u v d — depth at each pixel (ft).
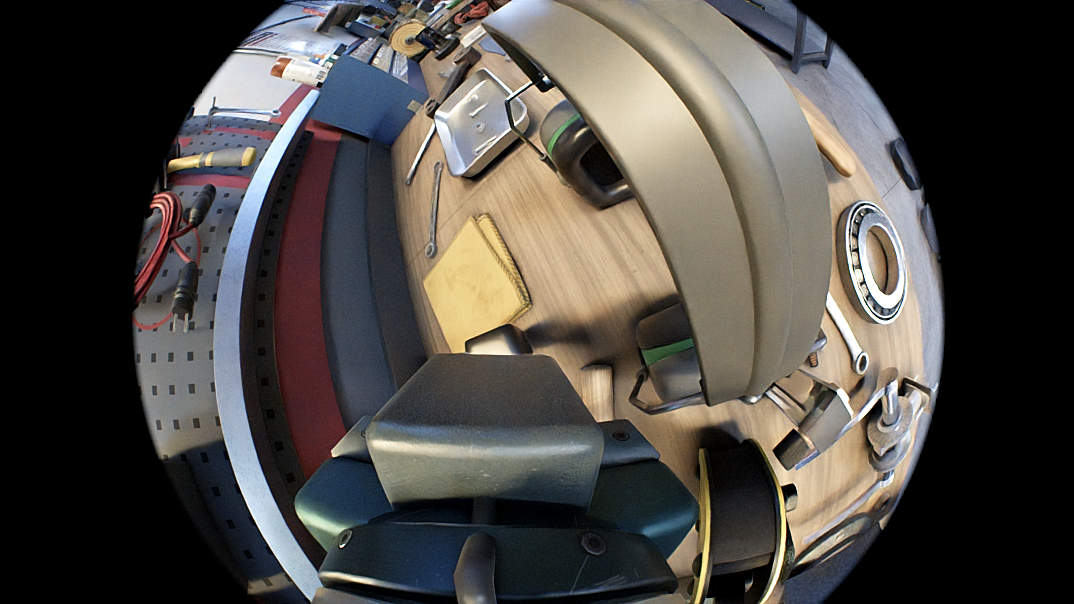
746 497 0.244
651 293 0.654
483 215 0.952
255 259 0.480
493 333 0.472
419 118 1.410
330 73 0.654
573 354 0.787
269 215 0.631
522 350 0.478
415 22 1.196
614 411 0.714
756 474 0.279
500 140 0.800
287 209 0.806
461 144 1.020
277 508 0.195
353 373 0.920
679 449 0.599
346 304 1.024
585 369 0.694
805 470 0.339
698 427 0.574
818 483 0.286
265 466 0.254
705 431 0.561
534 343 0.864
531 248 0.862
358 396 0.891
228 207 0.392
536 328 0.858
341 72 0.710
